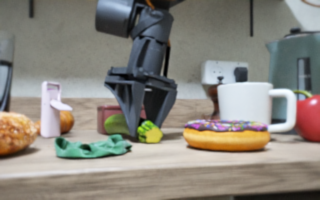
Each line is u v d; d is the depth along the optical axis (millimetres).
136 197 229
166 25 446
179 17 862
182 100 836
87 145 274
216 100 560
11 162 254
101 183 222
